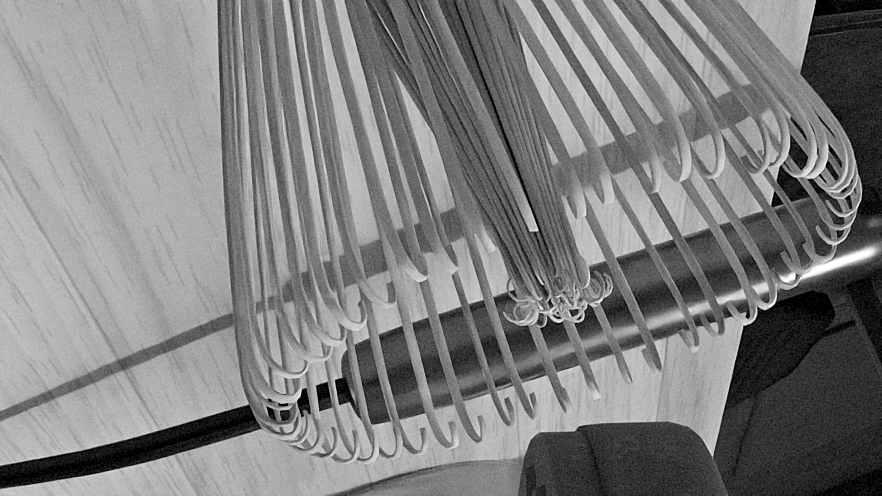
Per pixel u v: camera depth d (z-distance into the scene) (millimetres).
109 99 394
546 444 172
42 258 443
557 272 225
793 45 484
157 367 519
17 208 419
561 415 676
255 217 242
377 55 210
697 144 516
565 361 491
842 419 4780
